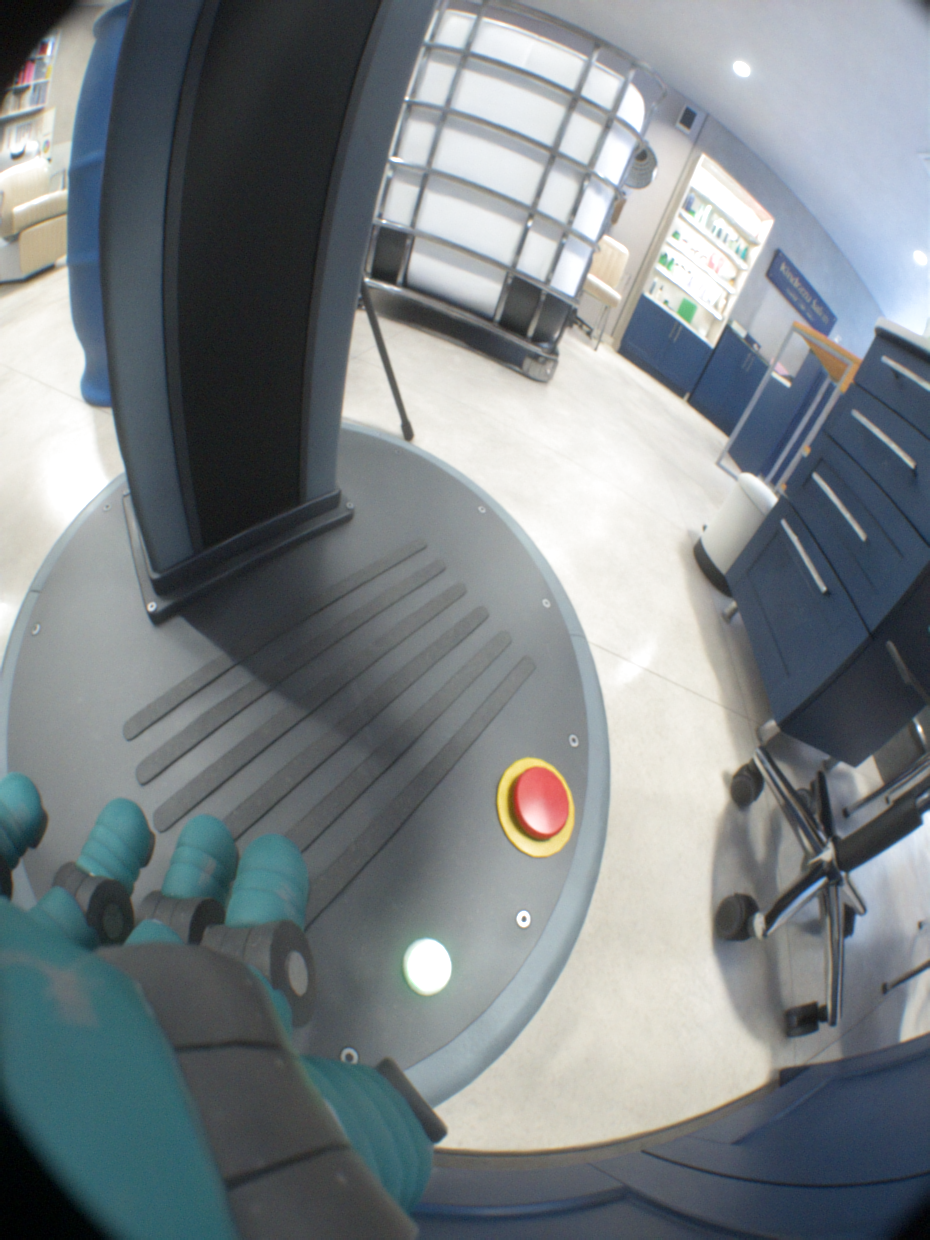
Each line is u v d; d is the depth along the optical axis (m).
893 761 0.819
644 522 1.017
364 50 0.071
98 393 0.439
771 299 2.833
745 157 2.033
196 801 0.118
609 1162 0.143
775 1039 0.287
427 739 0.186
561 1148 0.189
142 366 0.091
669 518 1.130
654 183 2.498
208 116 0.052
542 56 0.657
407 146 0.882
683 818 0.481
